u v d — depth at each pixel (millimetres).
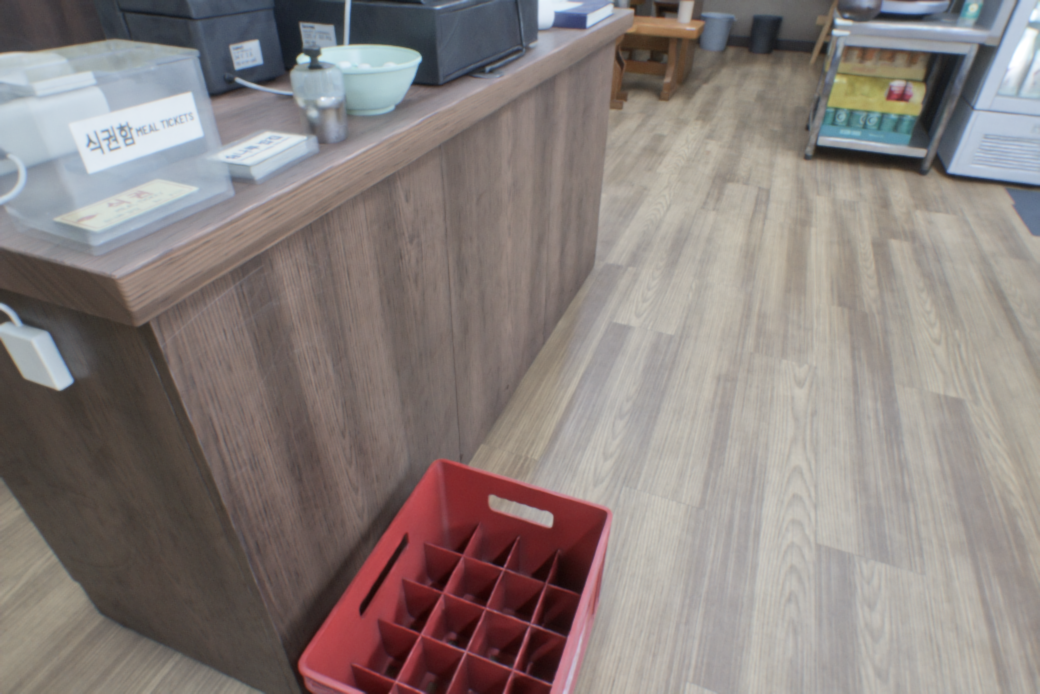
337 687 702
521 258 1305
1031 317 1823
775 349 1665
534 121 1193
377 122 746
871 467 1315
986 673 960
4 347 607
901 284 1972
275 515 700
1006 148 2630
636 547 1139
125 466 654
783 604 1050
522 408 1450
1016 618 1036
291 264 630
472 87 900
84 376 579
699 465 1310
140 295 451
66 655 957
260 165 583
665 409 1456
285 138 635
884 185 2697
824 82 2931
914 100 2725
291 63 952
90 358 556
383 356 849
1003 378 1578
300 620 802
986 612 1044
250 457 638
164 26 786
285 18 915
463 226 997
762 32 5071
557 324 1746
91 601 1032
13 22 1629
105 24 829
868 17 2560
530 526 1005
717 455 1335
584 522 951
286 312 639
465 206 987
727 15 5277
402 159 741
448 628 992
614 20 1488
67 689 916
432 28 841
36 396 641
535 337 1544
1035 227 2353
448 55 885
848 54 2812
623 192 2575
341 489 824
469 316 1107
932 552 1141
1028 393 1530
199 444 569
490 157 1036
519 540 1031
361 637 863
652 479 1276
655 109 3668
